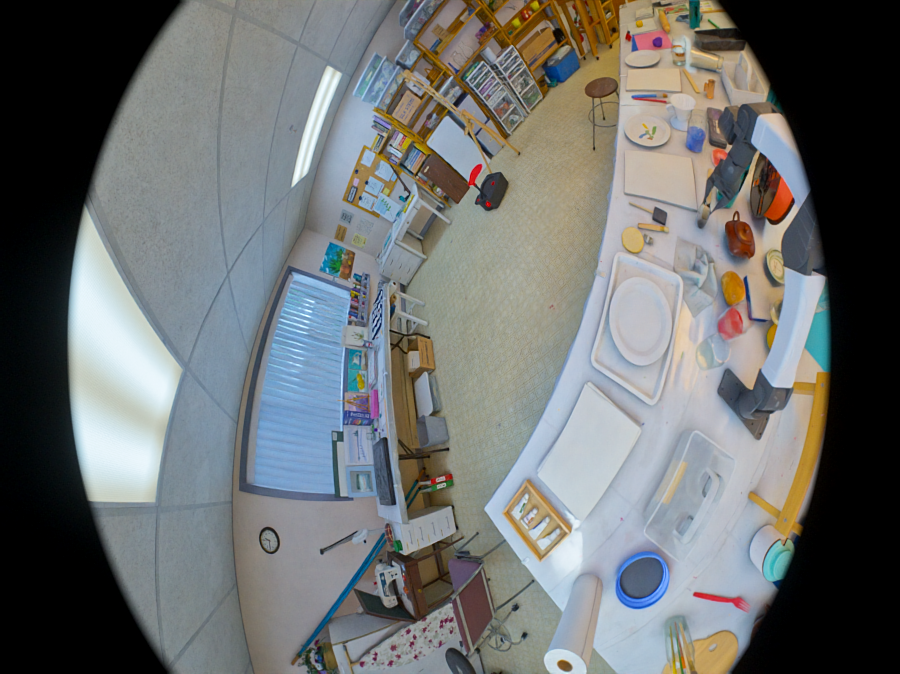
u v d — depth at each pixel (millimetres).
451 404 2001
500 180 1729
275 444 1134
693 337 191
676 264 234
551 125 1317
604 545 281
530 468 575
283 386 1430
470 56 1094
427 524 1385
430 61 1131
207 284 374
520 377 1428
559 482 459
